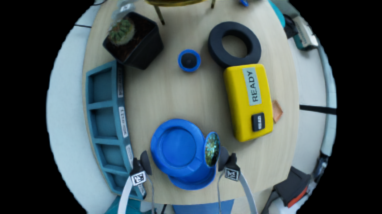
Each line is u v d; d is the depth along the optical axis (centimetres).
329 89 71.1
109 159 18.6
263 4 14.6
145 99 17.7
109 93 17.1
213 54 15.0
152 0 9.6
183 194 19.6
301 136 92.3
